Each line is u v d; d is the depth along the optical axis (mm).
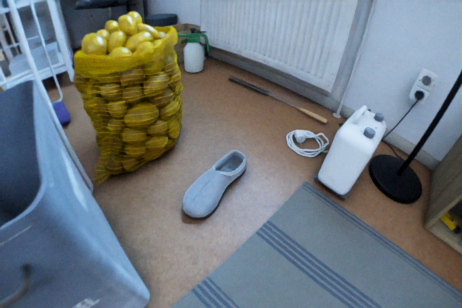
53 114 436
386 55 749
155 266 486
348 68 906
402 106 799
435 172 741
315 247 541
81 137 813
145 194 640
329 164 619
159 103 599
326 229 582
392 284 453
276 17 900
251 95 1118
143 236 541
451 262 482
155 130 629
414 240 551
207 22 1223
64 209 169
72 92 1106
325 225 591
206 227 578
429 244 537
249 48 1113
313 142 870
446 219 574
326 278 478
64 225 164
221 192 627
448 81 604
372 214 626
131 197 627
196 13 1408
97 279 230
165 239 542
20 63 926
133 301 348
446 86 618
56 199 158
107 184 653
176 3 1494
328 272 490
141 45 488
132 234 541
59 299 193
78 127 861
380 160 783
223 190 641
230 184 681
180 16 1543
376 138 533
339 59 808
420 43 621
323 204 645
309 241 554
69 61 1091
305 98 1143
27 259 137
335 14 715
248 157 784
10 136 317
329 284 467
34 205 129
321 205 642
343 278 476
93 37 456
